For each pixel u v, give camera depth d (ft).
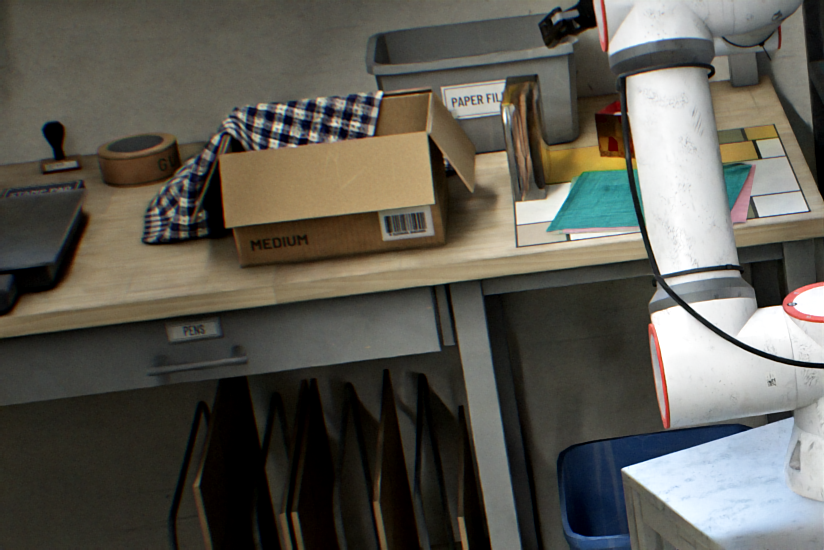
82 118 11.827
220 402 11.275
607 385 12.750
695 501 8.673
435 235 10.129
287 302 9.934
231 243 10.409
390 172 9.882
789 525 8.432
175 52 11.753
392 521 11.204
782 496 8.650
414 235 10.119
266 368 10.143
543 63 11.123
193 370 10.106
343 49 11.850
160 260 10.282
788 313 8.424
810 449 8.573
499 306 12.264
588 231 10.112
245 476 11.736
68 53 11.690
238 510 11.375
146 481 12.644
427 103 10.551
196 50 11.762
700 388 8.334
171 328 10.013
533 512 12.835
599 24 8.661
